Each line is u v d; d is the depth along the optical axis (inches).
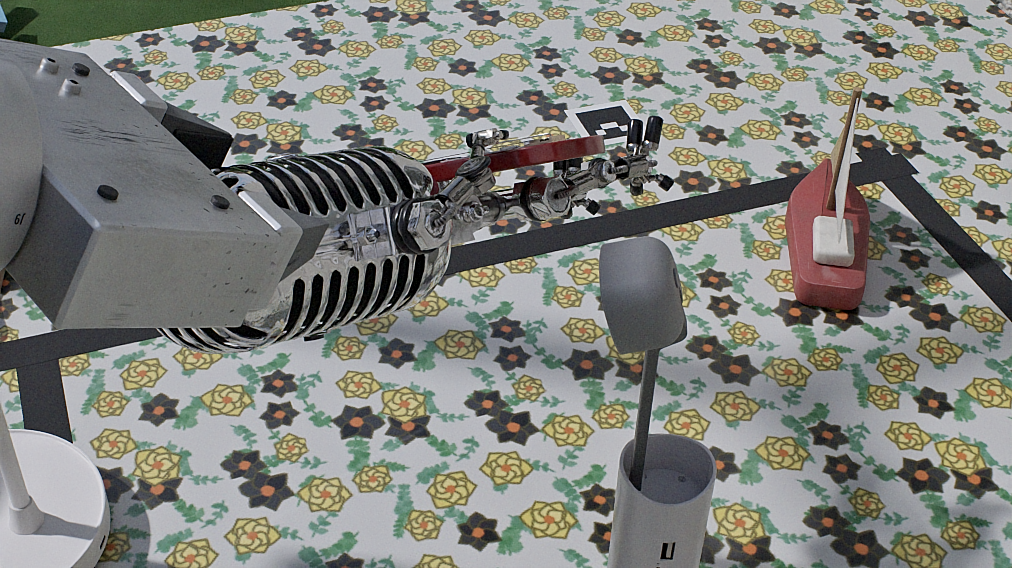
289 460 31.38
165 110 19.26
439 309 35.33
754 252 37.38
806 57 44.93
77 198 15.04
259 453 31.51
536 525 30.17
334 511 30.31
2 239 15.23
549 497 30.78
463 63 44.06
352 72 43.50
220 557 29.28
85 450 31.42
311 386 33.15
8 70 15.35
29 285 15.42
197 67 43.50
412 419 32.44
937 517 30.61
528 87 43.12
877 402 33.25
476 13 46.42
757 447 32.06
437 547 29.65
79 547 28.33
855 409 33.06
